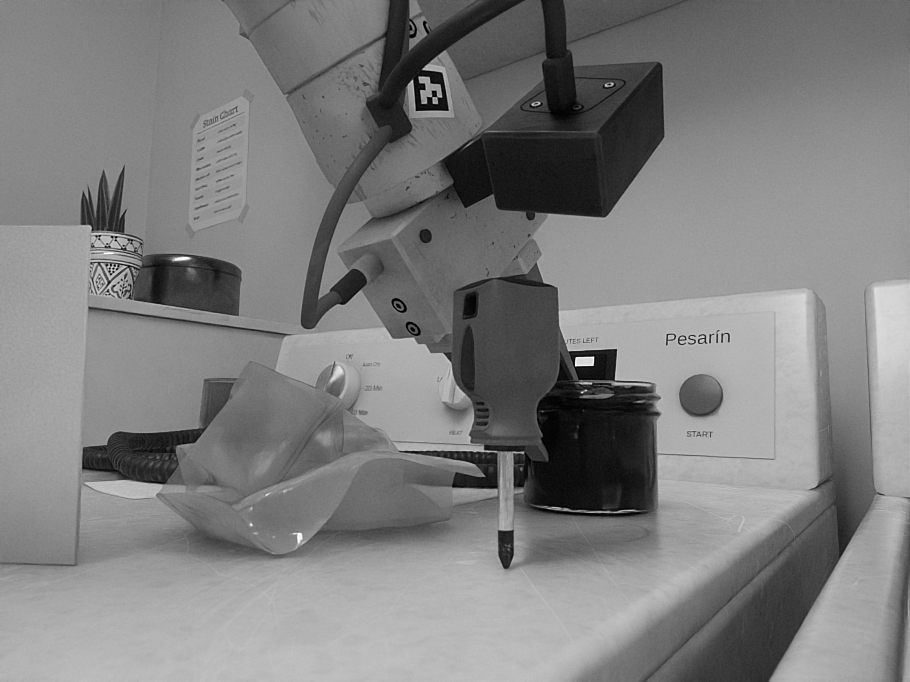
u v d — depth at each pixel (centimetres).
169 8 164.7
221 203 141.6
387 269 27.7
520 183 23.5
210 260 104.6
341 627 16.0
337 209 23.5
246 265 133.9
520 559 23.8
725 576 24.8
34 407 22.2
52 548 21.9
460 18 20.3
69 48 148.0
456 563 23.0
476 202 28.0
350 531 29.0
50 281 22.4
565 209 23.1
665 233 82.0
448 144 26.7
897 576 22.4
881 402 47.7
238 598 18.3
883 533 30.4
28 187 139.4
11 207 136.5
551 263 91.4
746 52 78.4
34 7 142.5
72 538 21.8
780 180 74.6
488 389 21.6
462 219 29.3
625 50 88.0
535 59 96.6
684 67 82.8
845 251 70.0
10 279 22.5
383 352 79.7
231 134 142.0
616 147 22.0
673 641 19.5
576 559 23.9
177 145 155.3
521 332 21.7
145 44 163.1
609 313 63.5
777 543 33.8
